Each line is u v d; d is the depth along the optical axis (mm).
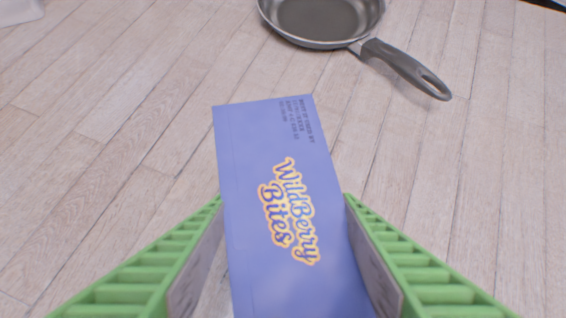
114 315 71
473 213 368
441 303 81
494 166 400
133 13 507
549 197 383
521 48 512
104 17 499
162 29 492
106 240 332
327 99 440
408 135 417
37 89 424
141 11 511
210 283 317
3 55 451
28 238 330
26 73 437
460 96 455
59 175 366
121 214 347
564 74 487
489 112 443
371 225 123
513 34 528
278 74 458
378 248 103
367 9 519
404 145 409
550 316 317
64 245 328
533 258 345
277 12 517
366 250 113
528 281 333
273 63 469
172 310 82
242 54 475
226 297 311
